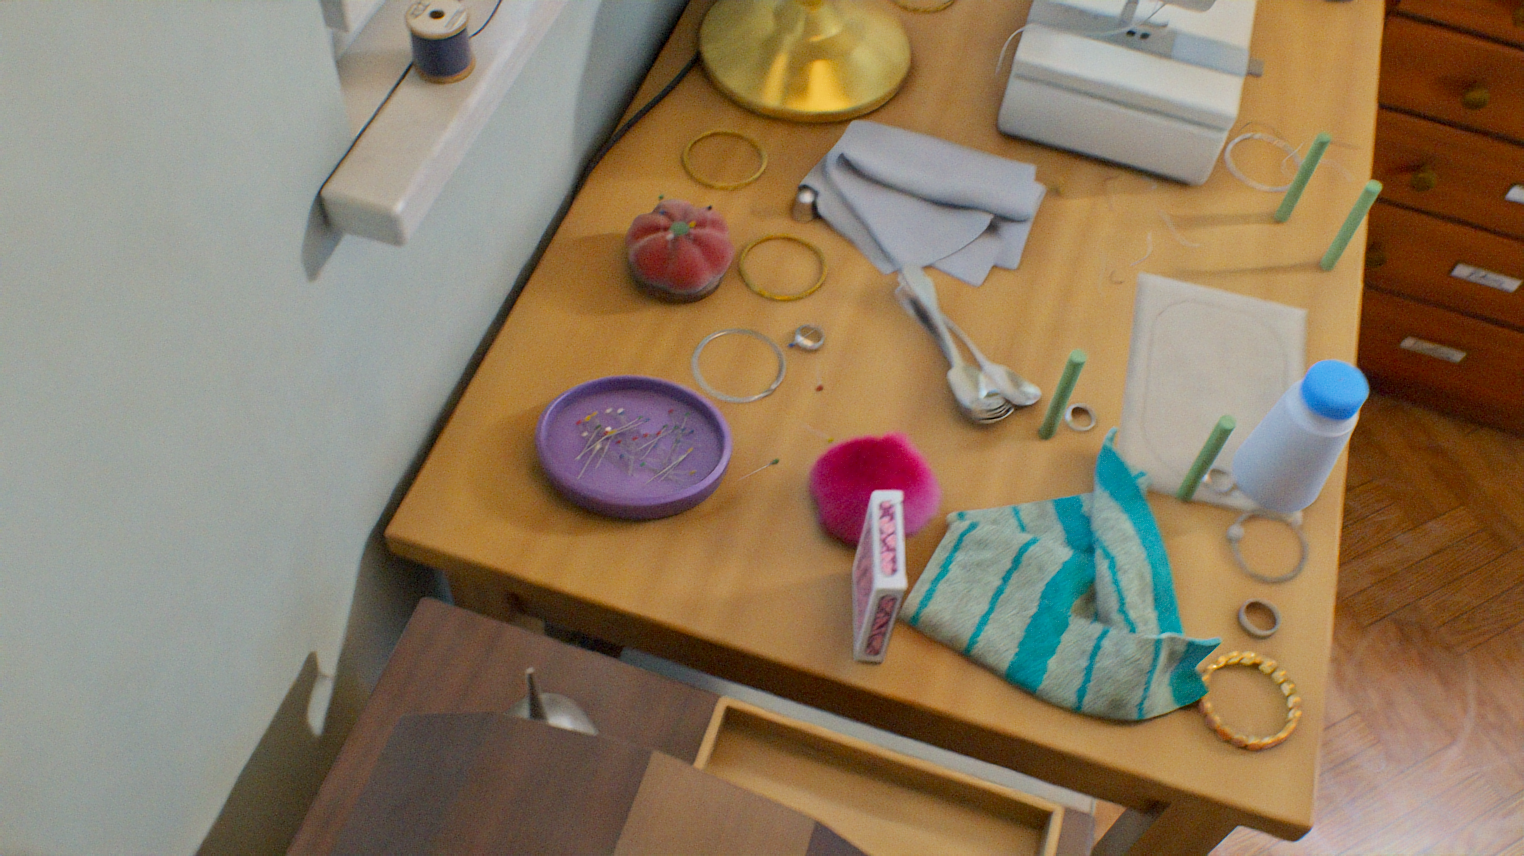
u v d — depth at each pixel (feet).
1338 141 3.762
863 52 3.658
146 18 1.659
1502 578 5.895
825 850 1.519
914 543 2.916
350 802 2.436
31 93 1.504
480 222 2.940
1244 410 3.187
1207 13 3.589
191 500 2.108
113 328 1.783
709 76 3.682
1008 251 3.395
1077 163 3.626
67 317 1.684
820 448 3.037
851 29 3.676
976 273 3.363
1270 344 3.309
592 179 3.454
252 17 1.880
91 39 1.574
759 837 1.492
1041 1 3.561
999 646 2.737
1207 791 2.648
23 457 1.679
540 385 3.076
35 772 1.901
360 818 1.585
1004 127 3.616
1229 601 2.895
